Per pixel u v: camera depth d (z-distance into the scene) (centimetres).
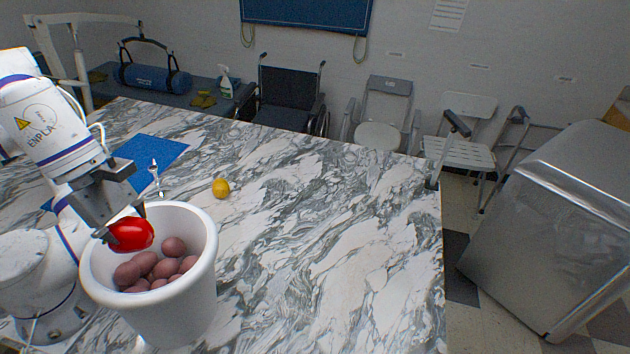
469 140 259.4
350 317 99.2
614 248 137.5
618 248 136.4
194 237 92.4
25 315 80.6
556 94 234.4
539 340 183.0
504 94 243.9
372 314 100.3
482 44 227.2
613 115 225.3
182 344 89.4
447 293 202.7
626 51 208.0
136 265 82.0
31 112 51.4
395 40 240.6
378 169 156.0
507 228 173.8
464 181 287.5
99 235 60.4
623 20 198.8
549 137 254.7
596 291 151.1
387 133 254.8
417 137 284.9
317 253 116.8
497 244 182.1
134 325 78.6
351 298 104.1
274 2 238.9
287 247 118.1
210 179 144.1
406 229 127.7
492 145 271.3
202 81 290.3
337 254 116.9
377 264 114.5
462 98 239.6
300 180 146.8
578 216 144.2
